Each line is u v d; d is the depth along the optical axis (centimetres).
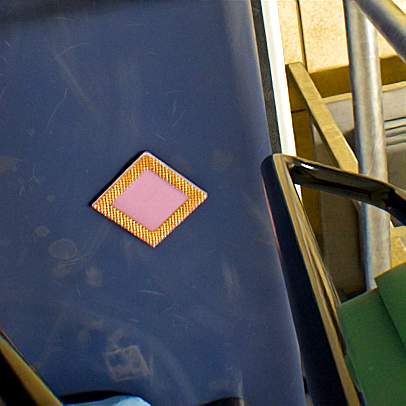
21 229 47.2
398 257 85.1
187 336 51.5
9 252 47.7
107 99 44.5
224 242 49.1
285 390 54.5
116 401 51.2
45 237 47.5
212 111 45.5
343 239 129.8
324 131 112.5
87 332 50.5
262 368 53.4
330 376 7.0
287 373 54.0
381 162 41.0
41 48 43.0
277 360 53.3
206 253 49.3
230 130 46.1
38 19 42.4
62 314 49.8
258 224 49.0
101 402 51.7
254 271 50.2
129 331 50.9
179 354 52.1
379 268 43.6
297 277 9.8
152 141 45.8
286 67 134.8
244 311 51.3
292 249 10.8
